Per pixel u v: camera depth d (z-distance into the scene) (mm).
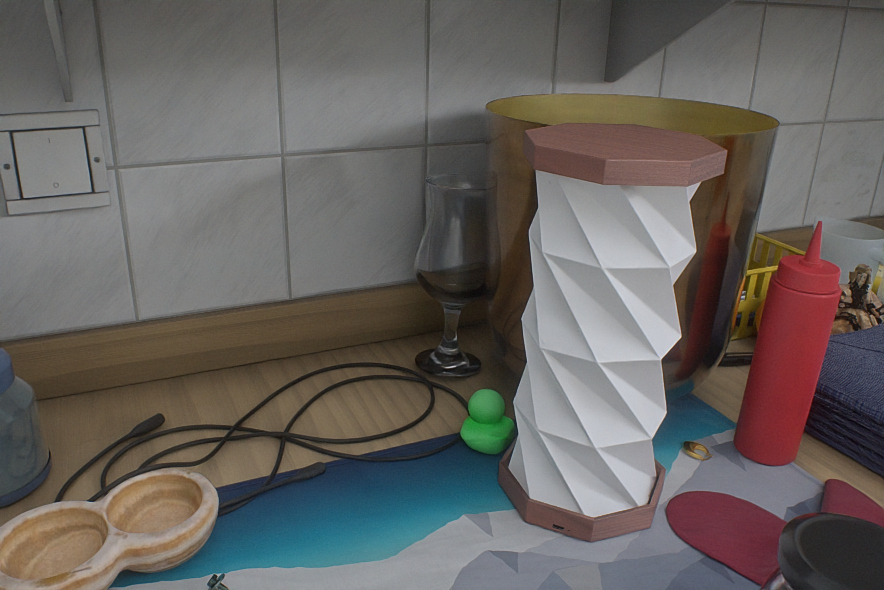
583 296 478
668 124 749
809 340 564
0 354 534
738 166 555
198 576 483
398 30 708
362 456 608
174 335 713
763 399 597
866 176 1080
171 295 710
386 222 778
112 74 618
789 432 598
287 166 712
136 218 670
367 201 760
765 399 595
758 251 1019
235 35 648
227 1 635
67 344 673
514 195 606
